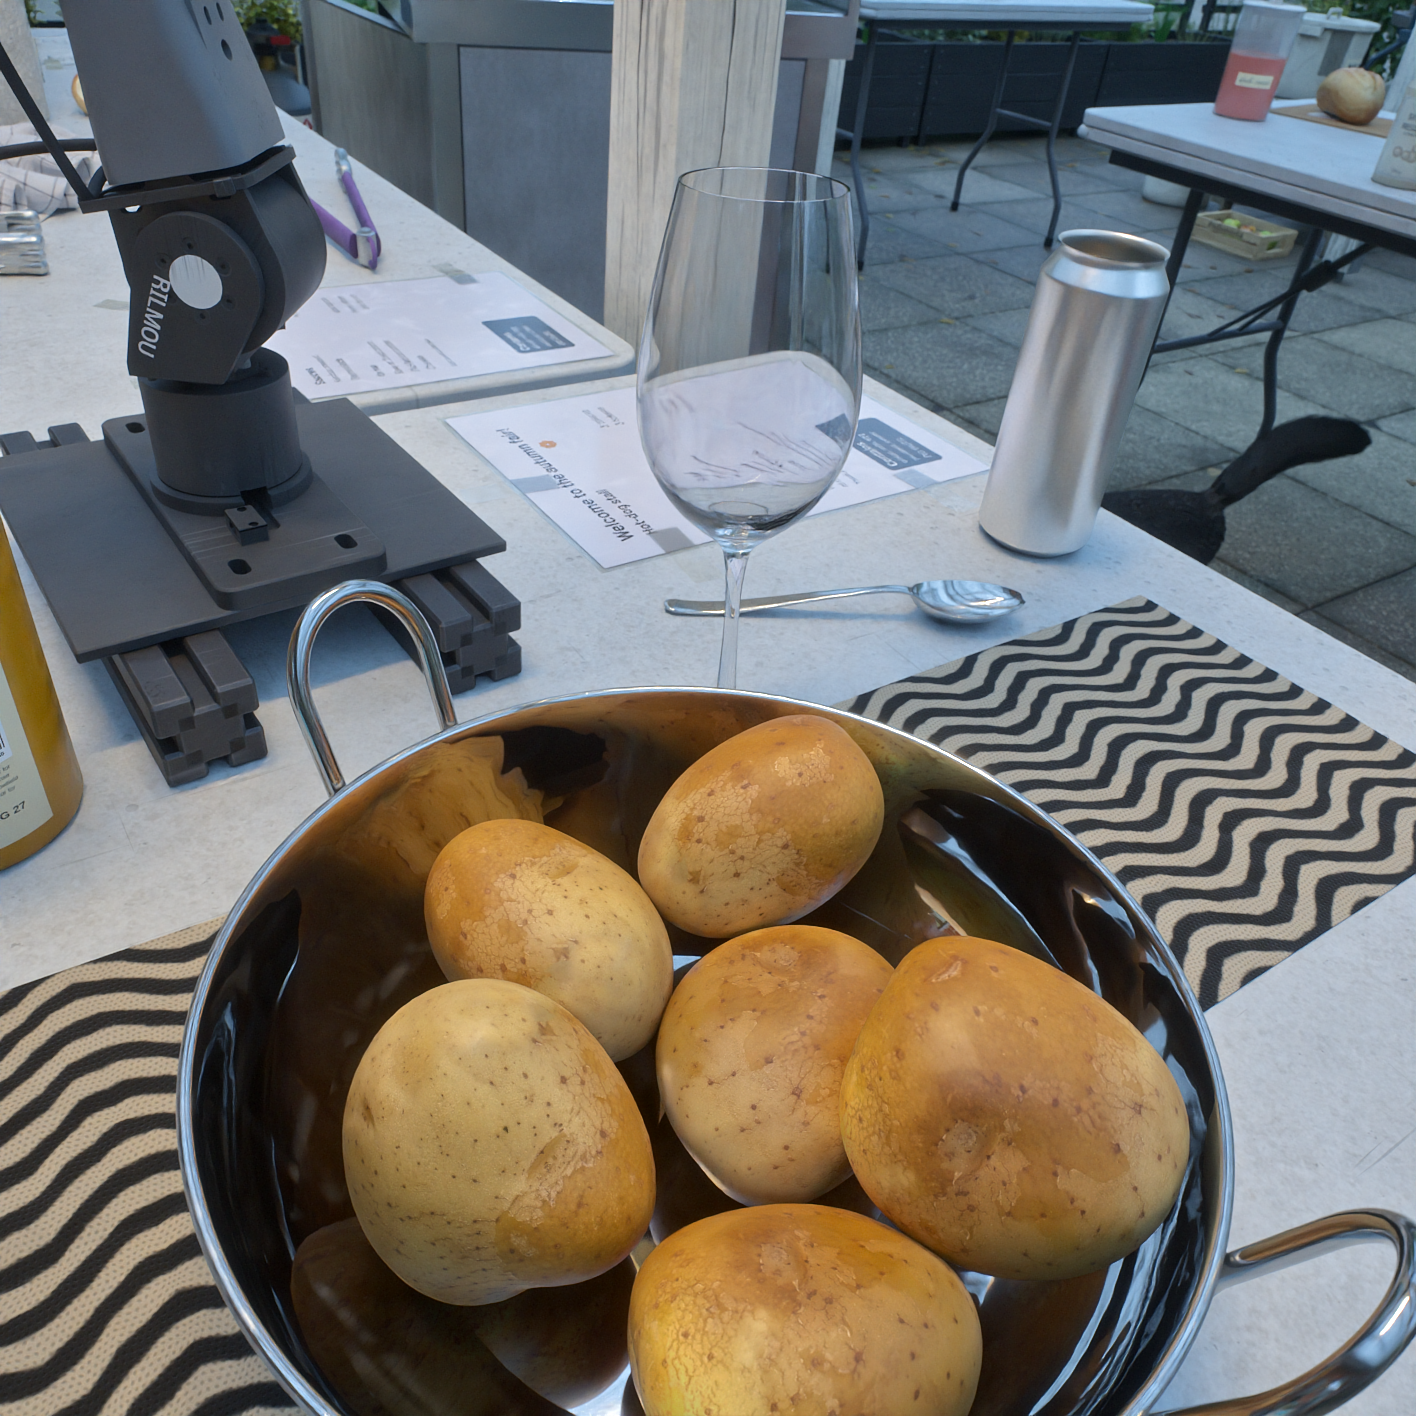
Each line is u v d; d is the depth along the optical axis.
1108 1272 0.300
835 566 0.645
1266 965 0.431
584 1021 0.319
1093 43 5.530
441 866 0.346
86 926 0.401
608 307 0.992
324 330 0.862
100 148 0.434
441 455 0.715
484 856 0.340
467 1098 0.270
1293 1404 0.195
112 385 0.757
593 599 0.597
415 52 1.763
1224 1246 0.252
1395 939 0.448
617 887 0.341
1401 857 0.486
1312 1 6.610
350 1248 0.306
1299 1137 0.373
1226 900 0.456
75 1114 0.343
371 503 0.562
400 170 1.936
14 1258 0.309
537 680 0.537
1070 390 0.606
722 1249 0.260
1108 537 0.701
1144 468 2.623
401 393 0.786
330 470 0.586
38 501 0.538
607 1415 0.289
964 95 5.275
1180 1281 0.262
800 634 0.587
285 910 0.328
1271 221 4.699
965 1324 0.258
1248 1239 0.344
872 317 3.316
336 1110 0.334
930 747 0.385
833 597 0.594
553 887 0.332
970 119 5.371
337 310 0.898
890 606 0.616
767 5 0.833
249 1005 0.312
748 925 0.357
